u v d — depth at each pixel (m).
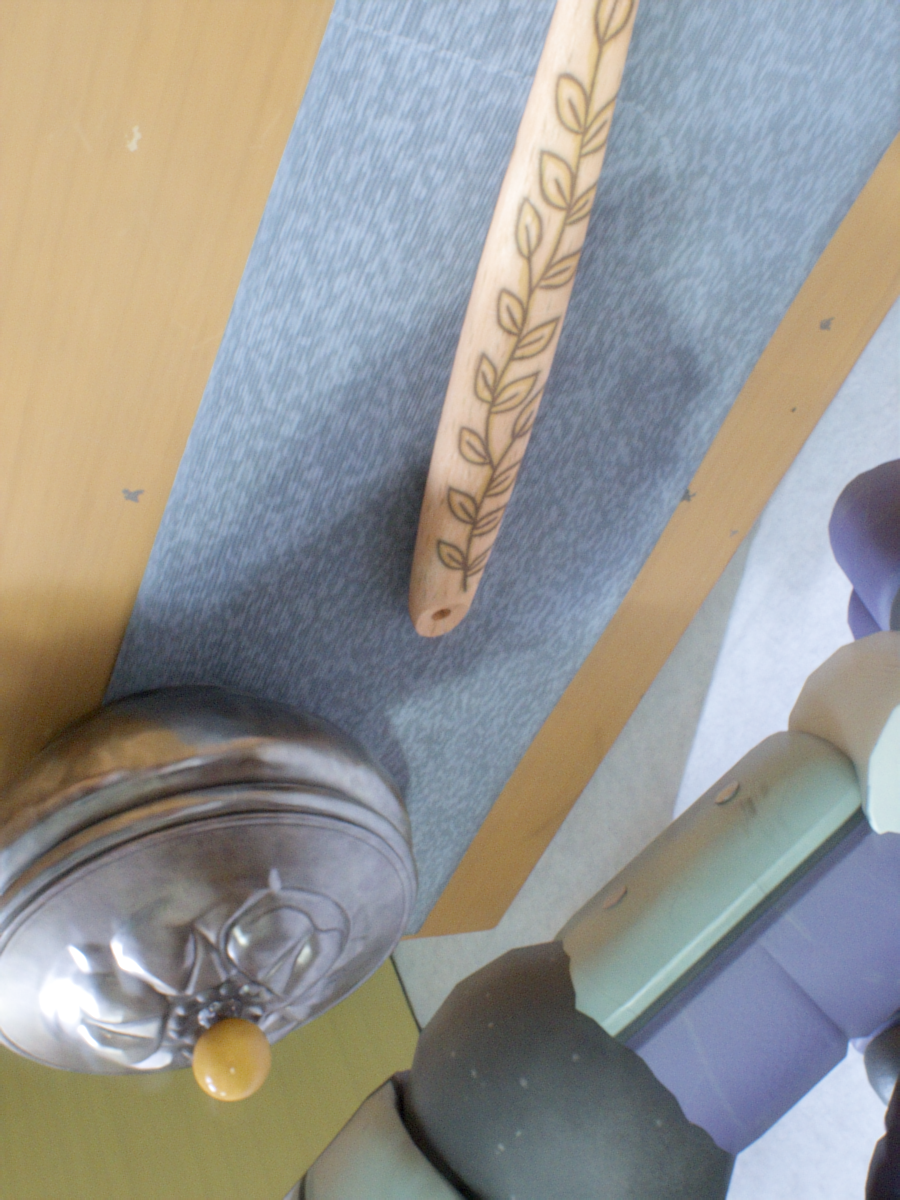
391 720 0.421
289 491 0.343
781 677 0.435
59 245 0.278
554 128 0.287
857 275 0.369
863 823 0.087
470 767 0.454
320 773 0.349
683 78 0.303
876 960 0.086
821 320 0.376
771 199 0.336
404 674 0.409
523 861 0.515
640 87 0.300
